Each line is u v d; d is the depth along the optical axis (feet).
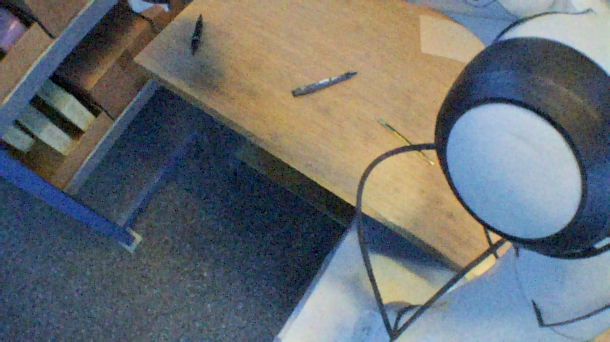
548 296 0.713
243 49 2.433
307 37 2.472
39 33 2.213
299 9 2.562
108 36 3.140
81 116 3.213
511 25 0.661
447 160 0.586
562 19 0.501
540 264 0.736
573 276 0.643
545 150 0.418
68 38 2.407
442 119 0.564
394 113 2.277
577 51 0.416
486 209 0.536
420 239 2.016
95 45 3.119
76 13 2.400
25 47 2.171
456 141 0.540
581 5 0.499
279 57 2.411
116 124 3.495
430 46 2.462
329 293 2.437
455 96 0.526
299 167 2.224
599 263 0.582
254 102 2.293
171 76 2.361
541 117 0.414
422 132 2.235
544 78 0.406
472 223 2.041
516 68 0.436
